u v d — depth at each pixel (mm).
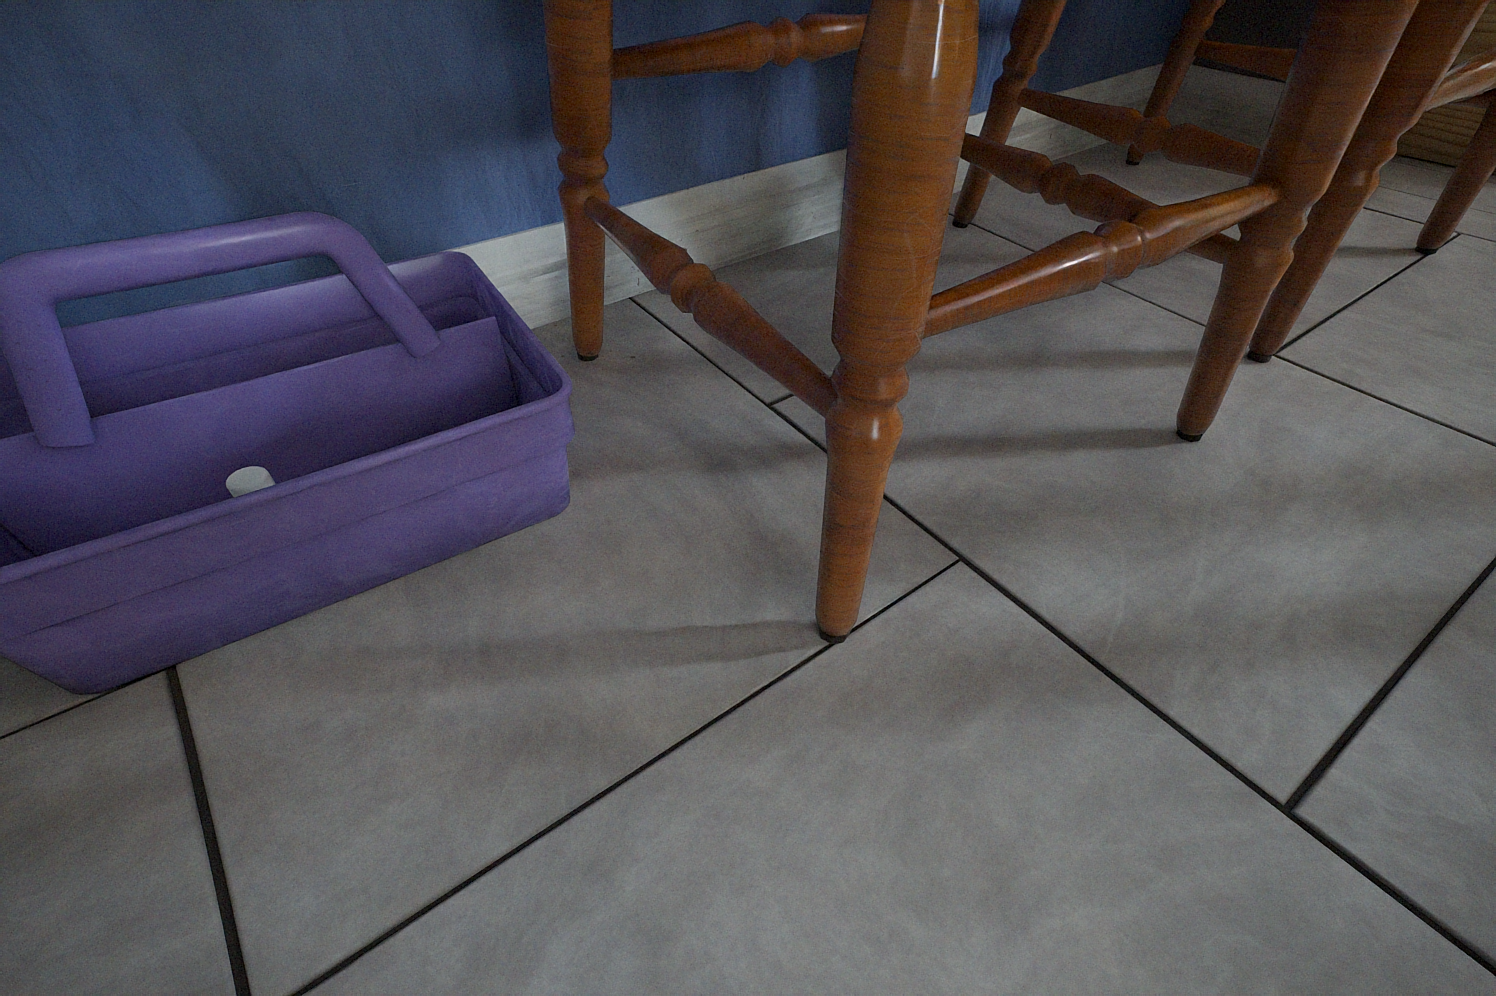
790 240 875
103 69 469
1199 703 438
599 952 337
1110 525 546
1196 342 735
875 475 376
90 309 528
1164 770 406
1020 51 777
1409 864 374
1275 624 482
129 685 434
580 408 637
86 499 458
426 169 603
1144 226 412
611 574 502
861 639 466
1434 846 381
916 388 669
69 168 483
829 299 785
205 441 474
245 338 558
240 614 441
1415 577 514
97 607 384
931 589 497
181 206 525
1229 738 422
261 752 405
